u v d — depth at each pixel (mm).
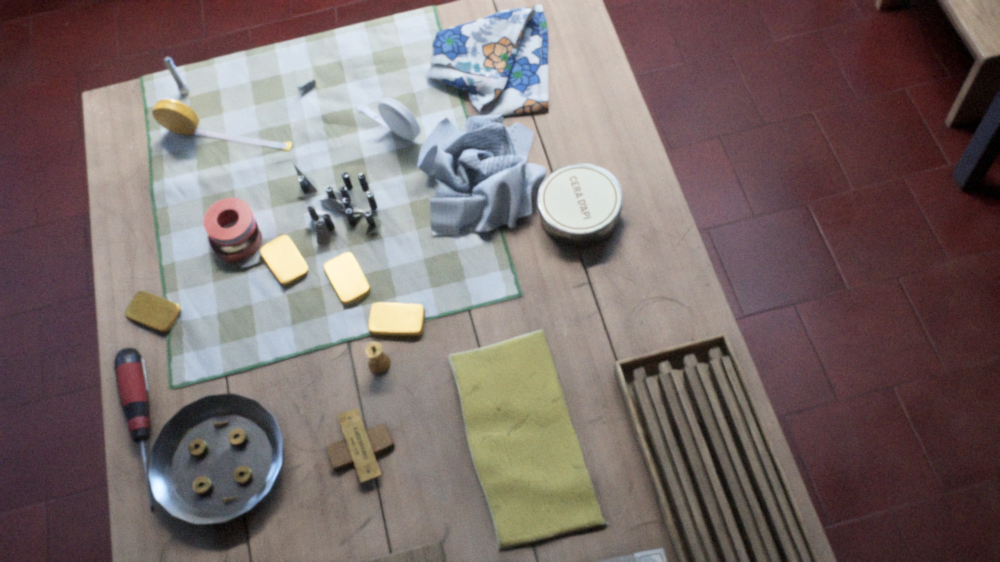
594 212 1034
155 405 1000
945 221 1955
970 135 2045
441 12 1219
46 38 2373
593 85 1148
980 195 1977
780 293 1910
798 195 2009
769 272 1933
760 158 2058
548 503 920
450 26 1207
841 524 1697
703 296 1010
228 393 978
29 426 1900
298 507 939
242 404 978
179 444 975
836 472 1739
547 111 1135
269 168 1125
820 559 881
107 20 2385
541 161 1104
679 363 973
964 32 1870
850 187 2008
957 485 1713
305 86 1169
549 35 1188
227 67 1200
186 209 1108
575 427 955
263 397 995
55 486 1839
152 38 2346
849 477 1734
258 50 1208
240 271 1065
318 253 1068
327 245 1070
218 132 1156
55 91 2292
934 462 1734
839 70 2148
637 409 954
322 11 2345
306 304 1040
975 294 1877
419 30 1206
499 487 928
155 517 946
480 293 1031
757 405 952
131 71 2303
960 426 1761
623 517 911
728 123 2105
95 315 2004
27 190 2164
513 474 932
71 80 2304
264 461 960
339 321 1028
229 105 1174
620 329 1000
